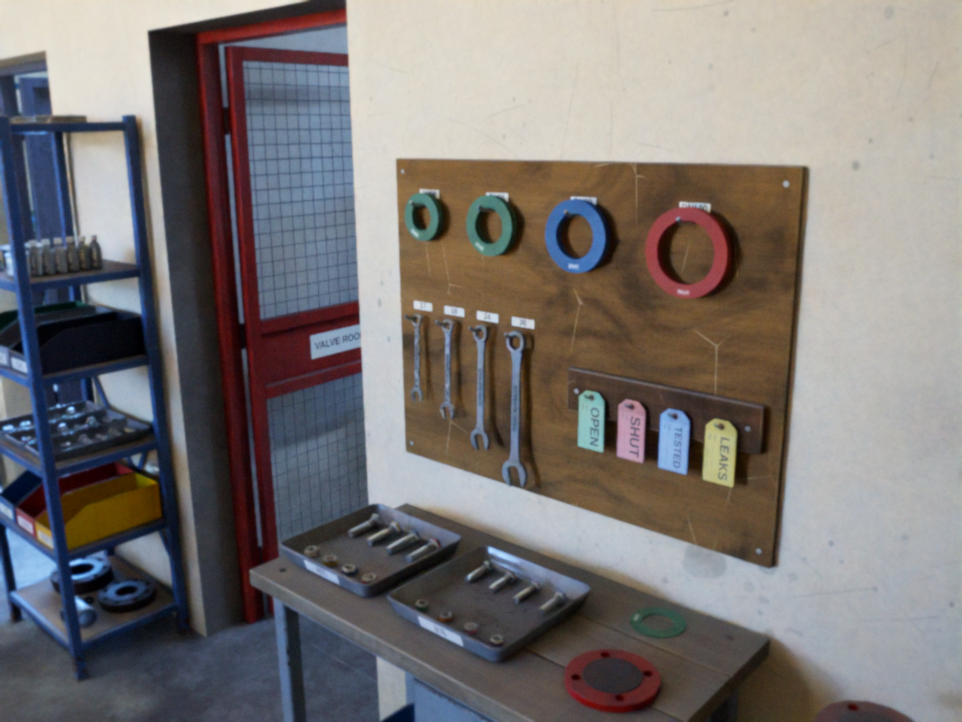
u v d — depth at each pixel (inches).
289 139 132.14
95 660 119.82
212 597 125.22
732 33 57.50
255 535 127.61
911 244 52.70
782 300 58.11
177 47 108.13
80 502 119.73
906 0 50.15
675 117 61.44
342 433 149.62
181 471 120.45
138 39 106.48
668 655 62.04
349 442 151.15
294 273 136.84
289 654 75.93
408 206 78.17
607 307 67.53
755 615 64.95
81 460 111.78
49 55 123.37
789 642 63.47
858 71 52.74
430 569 74.86
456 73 73.91
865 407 56.53
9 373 109.24
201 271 115.80
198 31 107.42
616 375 67.88
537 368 73.38
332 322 132.29
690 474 65.49
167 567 129.50
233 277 118.06
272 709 109.56
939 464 54.08
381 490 91.70
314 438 145.14
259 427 122.89
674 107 61.34
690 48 59.66
